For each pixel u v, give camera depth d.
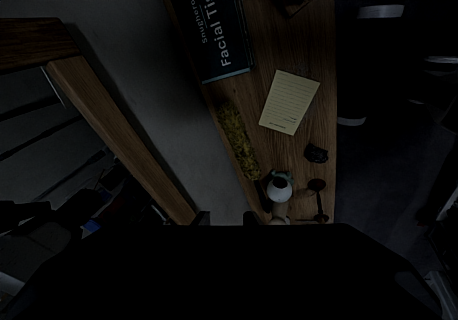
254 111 0.452
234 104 0.454
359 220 1.709
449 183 1.167
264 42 0.344
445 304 1.672
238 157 0.522
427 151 1.078
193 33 0.308
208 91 0.450
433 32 0.616
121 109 0.262
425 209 1.383
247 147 0.497
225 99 0.452
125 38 0.275
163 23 0.365
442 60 0.561
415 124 1.000
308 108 0.407
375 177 1.333
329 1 0.273
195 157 0.436
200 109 0.479
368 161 1.263
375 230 1.740
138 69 0.297
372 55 0.724
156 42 0.342
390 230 1.676
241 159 0.529
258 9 0.310
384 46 0.676
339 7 0.774
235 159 0.583
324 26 0.299
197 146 0.448
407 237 1.672
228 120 0.451
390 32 0.639
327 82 0.359
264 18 0.317
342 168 1.371
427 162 1.125
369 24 0.656
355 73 0.791
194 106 0.453
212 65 0.338
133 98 0.284
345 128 1.158
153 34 0.335
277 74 0.371
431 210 1.371
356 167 1.327
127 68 0.276
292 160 0.519
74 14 0.203
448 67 0.558
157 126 0.329
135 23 0.295
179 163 0.378
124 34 0.273
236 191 0.660
